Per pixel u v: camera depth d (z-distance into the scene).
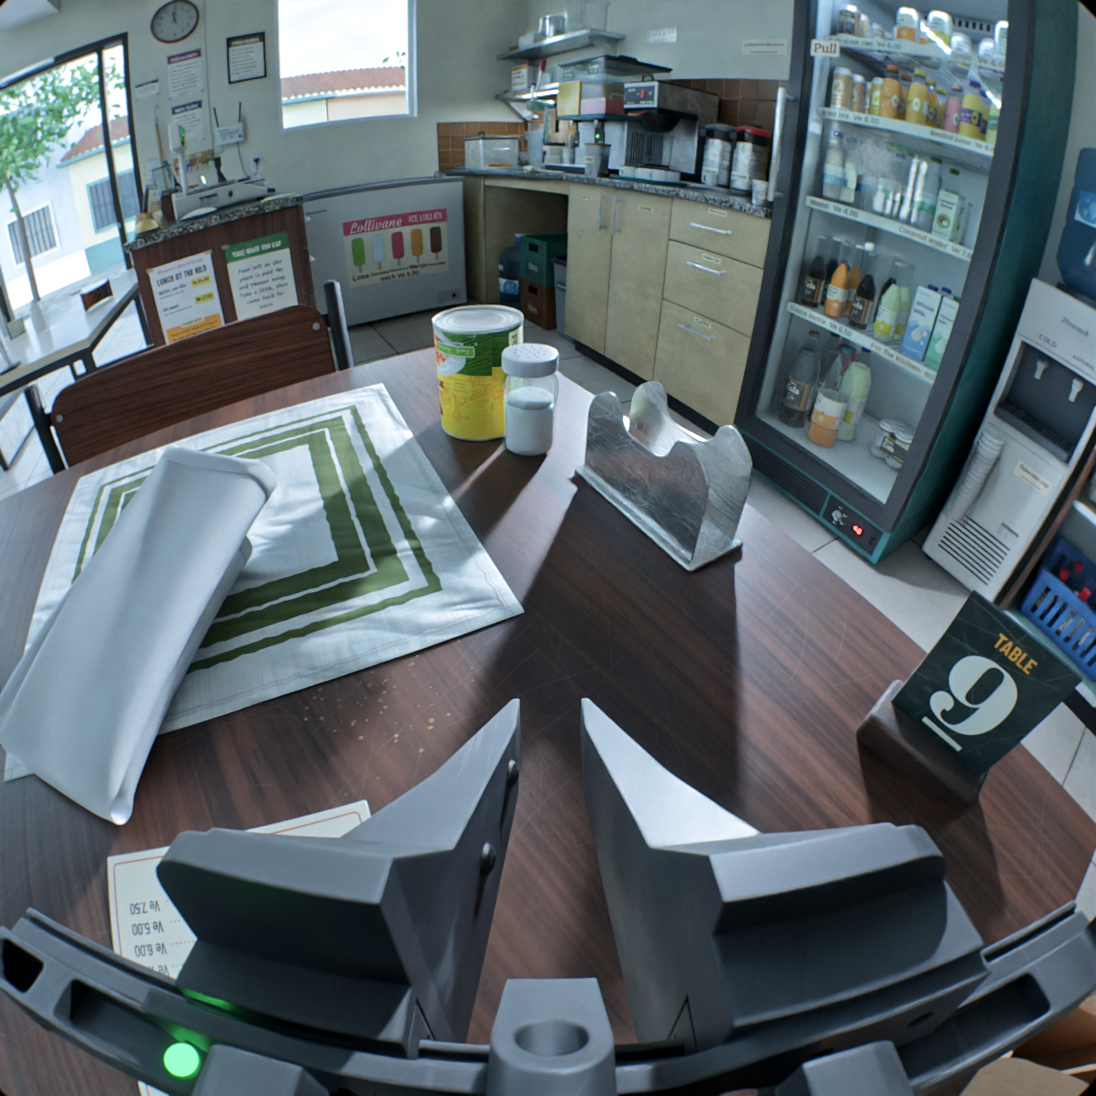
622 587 0.334
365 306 2.837
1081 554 1.079
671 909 0.055
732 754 0.246
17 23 0.821
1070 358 0.841
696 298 1.697
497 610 0.316
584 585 0.335
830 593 0.331
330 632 0.299
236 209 1.272
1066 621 1.013
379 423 0.487
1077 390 0.870
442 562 0.346
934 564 1.461
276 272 1.452
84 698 0.209
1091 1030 0.250
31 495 0.410
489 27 2.408
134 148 1.886
